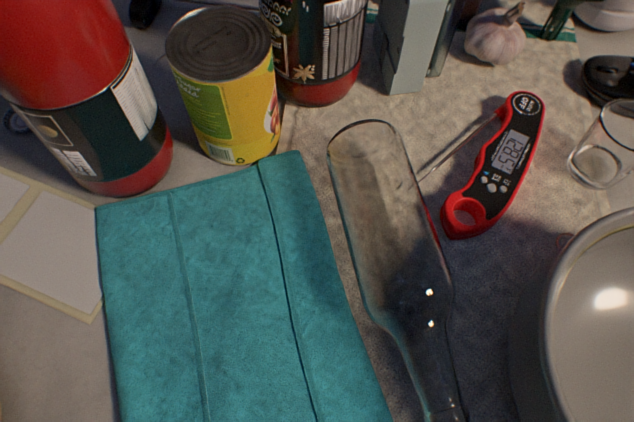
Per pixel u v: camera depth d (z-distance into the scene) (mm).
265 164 388
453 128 410
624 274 317
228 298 336
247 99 328
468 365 315
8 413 304
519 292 340
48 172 392
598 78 415
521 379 257
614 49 463
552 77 439
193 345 321
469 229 343
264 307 331
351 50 367
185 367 314
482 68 443
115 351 316
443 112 418
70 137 295
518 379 261
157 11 480
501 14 421
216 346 321
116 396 310
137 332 325
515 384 265
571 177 386
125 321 328
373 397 298
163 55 456
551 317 243
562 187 382
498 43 415
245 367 312
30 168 394
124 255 351
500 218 368
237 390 305
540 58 450
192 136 410
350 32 349
